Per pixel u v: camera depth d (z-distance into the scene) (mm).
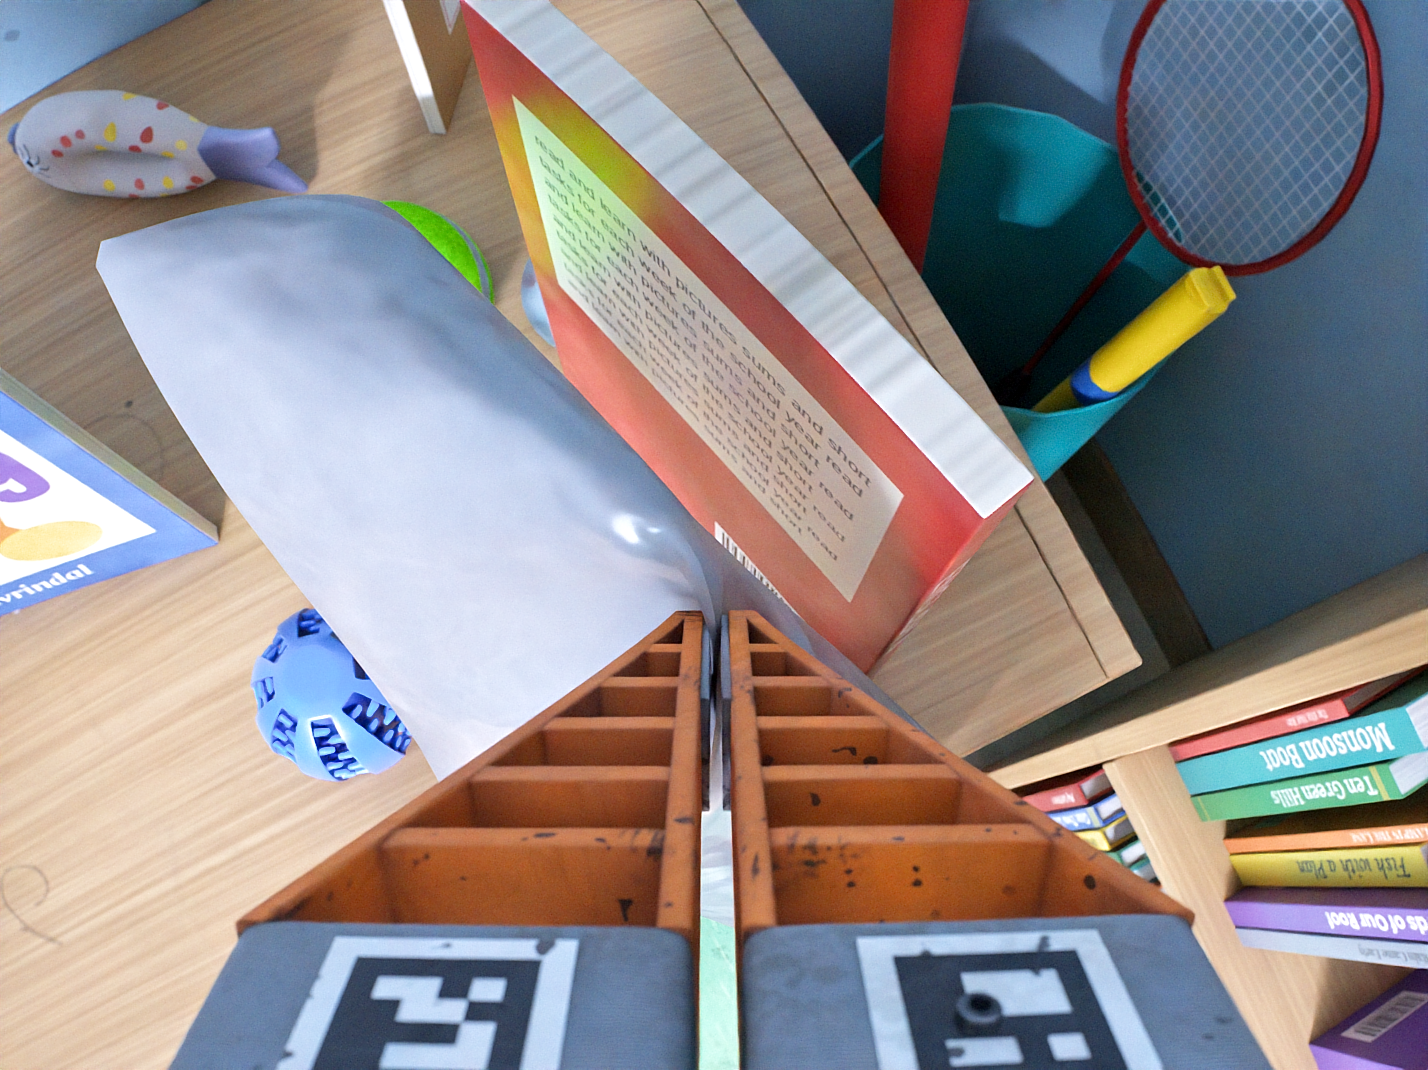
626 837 91
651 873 92
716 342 254
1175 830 616
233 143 409
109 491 353
